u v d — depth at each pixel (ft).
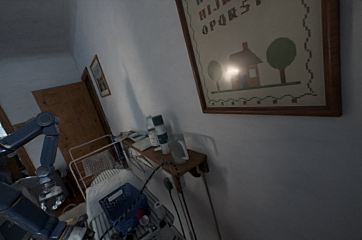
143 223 2.884
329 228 1.437
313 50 1.086
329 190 1.327
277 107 1.388
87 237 2.517
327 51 1.017
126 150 7.403
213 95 1.941
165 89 2.815
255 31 1.324
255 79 1.463
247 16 1.333
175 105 2.737
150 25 2.507
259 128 1.627
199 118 2.343
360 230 1.266
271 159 1.641
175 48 2.227
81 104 10.513
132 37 3.120
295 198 1.584
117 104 5.815
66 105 10.016
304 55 1.130
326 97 1.112
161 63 2.632
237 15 1.393
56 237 2.274
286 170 1.554
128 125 5.604
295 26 1.116
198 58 1.924
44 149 3.217
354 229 1.294
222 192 2.525
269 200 1.844
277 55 1.258
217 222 2.981
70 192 10.668
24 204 2.024
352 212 1.262
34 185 7.141
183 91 2.424
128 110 4.992
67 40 8.712
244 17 1.354
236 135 1.899
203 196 3.064
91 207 3.739
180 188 2.196
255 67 1.425
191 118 2.501
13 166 14.197
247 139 1.793
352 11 0.927
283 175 1.597
